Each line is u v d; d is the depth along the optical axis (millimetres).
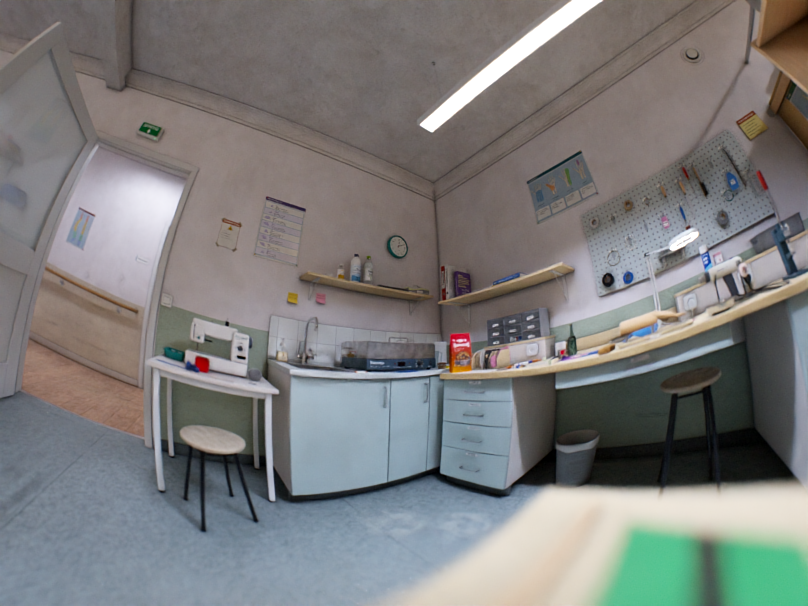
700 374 383
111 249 1999
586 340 1292
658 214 1062
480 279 2326
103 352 1472
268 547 356
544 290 1749
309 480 841
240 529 412
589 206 1595
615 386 967
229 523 424
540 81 1791
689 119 858
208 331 1200
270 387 1095
